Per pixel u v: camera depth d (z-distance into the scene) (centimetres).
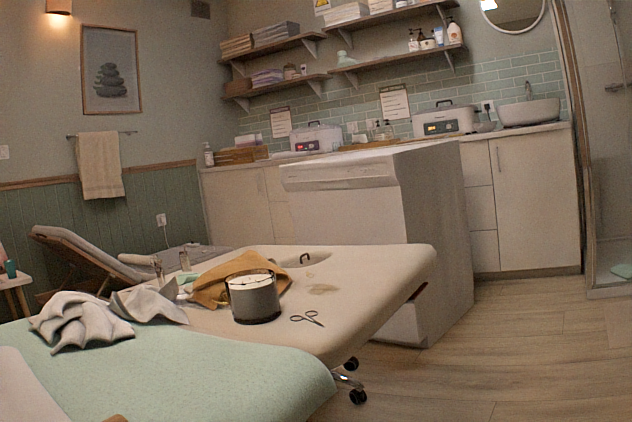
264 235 310.3
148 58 304.4
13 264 157.6
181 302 92.3
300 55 354.7
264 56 371.5
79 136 236.6
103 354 62.3
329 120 343.9
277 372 56.8
